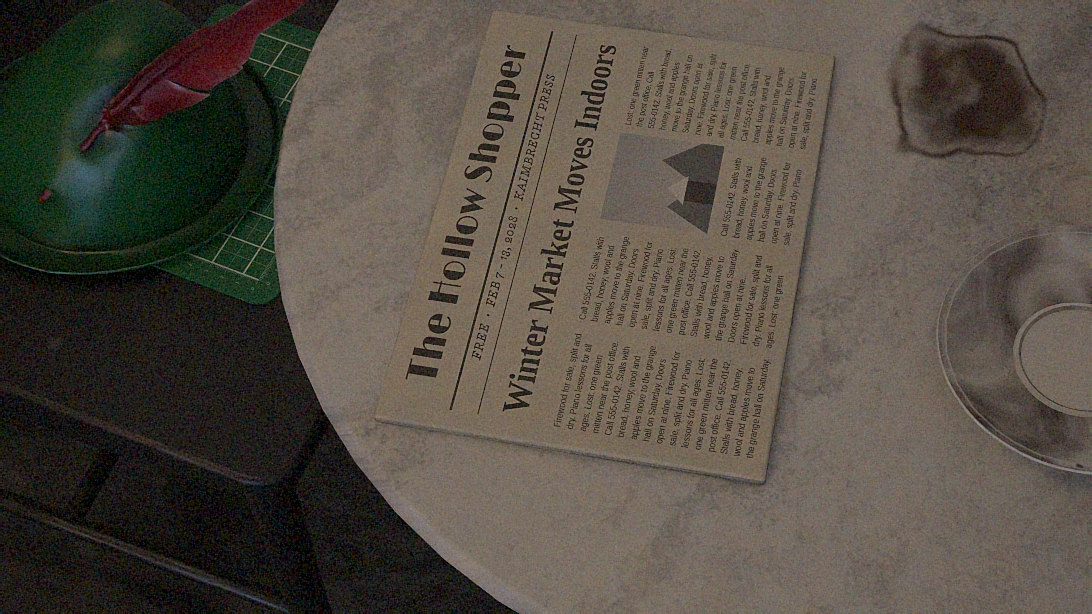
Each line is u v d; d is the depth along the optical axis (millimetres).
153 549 1589
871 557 972
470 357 1036
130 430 1364
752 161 1101
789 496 992
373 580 1798
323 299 1067
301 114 1138
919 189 1094
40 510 1612
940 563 969
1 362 1397
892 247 1073
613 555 977
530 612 968
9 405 1441
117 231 1431
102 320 1414
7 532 1838
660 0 1177
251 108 1510
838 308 1052
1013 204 1086
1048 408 1006
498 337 1042
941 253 1070
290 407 1369
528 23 1162
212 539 1827
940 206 1087
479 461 1009
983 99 1127
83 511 1616
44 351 1401
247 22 1306
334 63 1158
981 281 1039
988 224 1079
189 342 1401
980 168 1100
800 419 1016
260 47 1547
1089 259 1047
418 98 1141
